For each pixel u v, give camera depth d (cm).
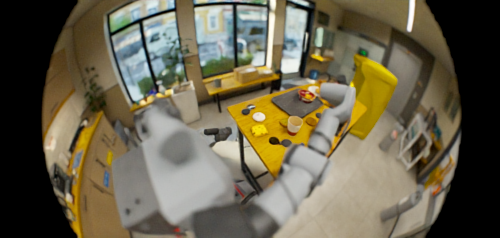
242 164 137.5
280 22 212.1
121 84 137.8
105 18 53.4
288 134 70.3
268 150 62.7
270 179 142.3
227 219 16.6
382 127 205.3
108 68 103.3
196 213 17.2
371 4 103.9
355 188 119.9
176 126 17.9
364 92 144.8
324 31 243.2
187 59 180.4
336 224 91.0
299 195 23.4
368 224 75.8
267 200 21.7
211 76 236.9
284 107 88.6
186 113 193.3
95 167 58.2
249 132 71.5
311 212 108.2
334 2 212.3
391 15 84.1
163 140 15.8
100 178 60.1
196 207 19.1
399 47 145.4
